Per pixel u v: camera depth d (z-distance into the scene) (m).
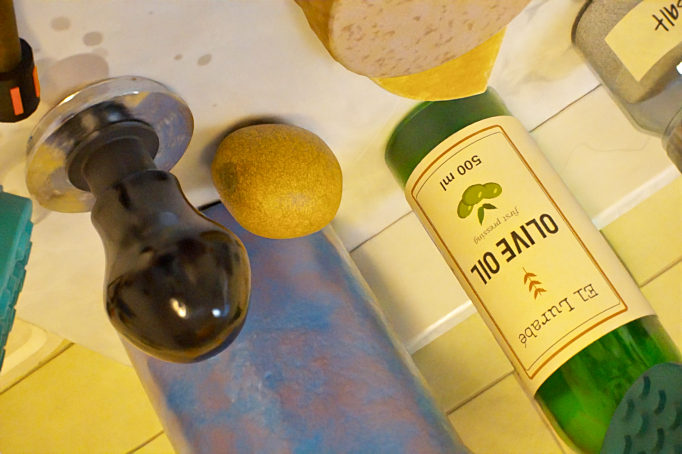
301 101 0.454
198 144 0.442
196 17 0.379
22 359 0.599
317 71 0.442
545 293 0.456
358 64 0.277
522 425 0.554
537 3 0.481
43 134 0.374
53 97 0.375
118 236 0.368
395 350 0.472
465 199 0.479
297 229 0.433
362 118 0.488
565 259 0.459
